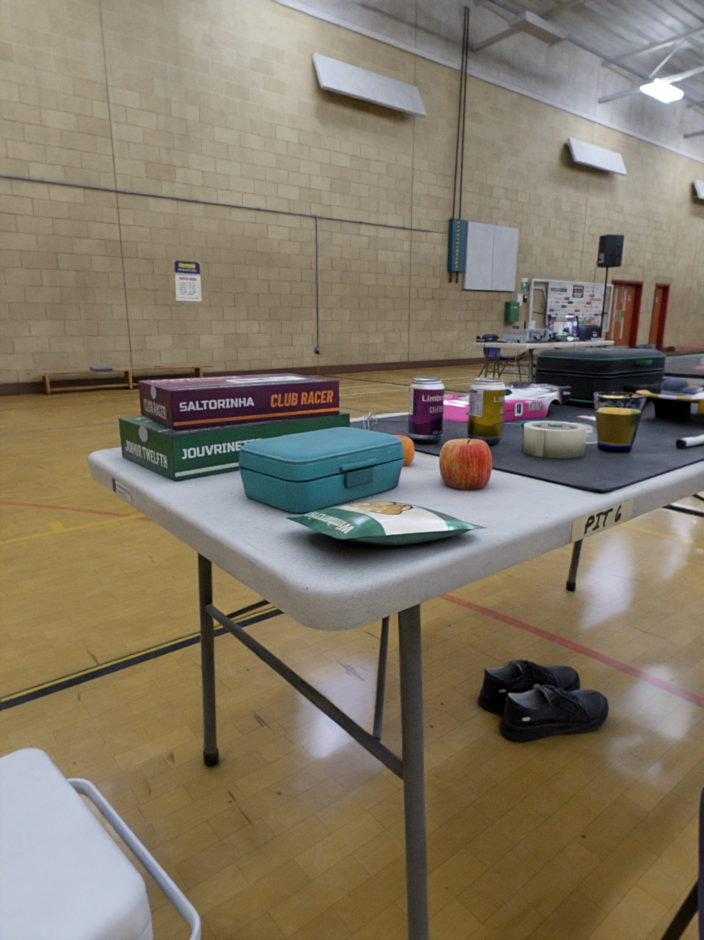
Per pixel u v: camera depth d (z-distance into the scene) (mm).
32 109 7708
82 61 7949
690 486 945
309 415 1025
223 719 1491
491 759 1354
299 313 10774
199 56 8858
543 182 14269
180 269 9288
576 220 15366
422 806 754
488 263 13504
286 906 1014
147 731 1447
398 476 837
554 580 2293
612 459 1003
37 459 4320
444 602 2114
